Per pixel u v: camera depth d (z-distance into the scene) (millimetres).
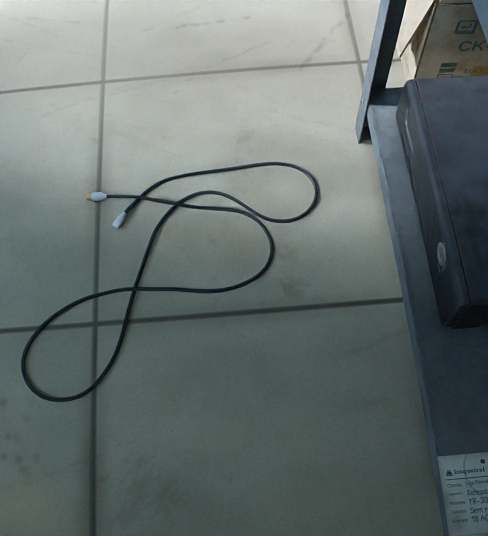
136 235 955
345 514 782
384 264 923
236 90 1065
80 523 787
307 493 795
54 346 886
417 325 778
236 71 1082
